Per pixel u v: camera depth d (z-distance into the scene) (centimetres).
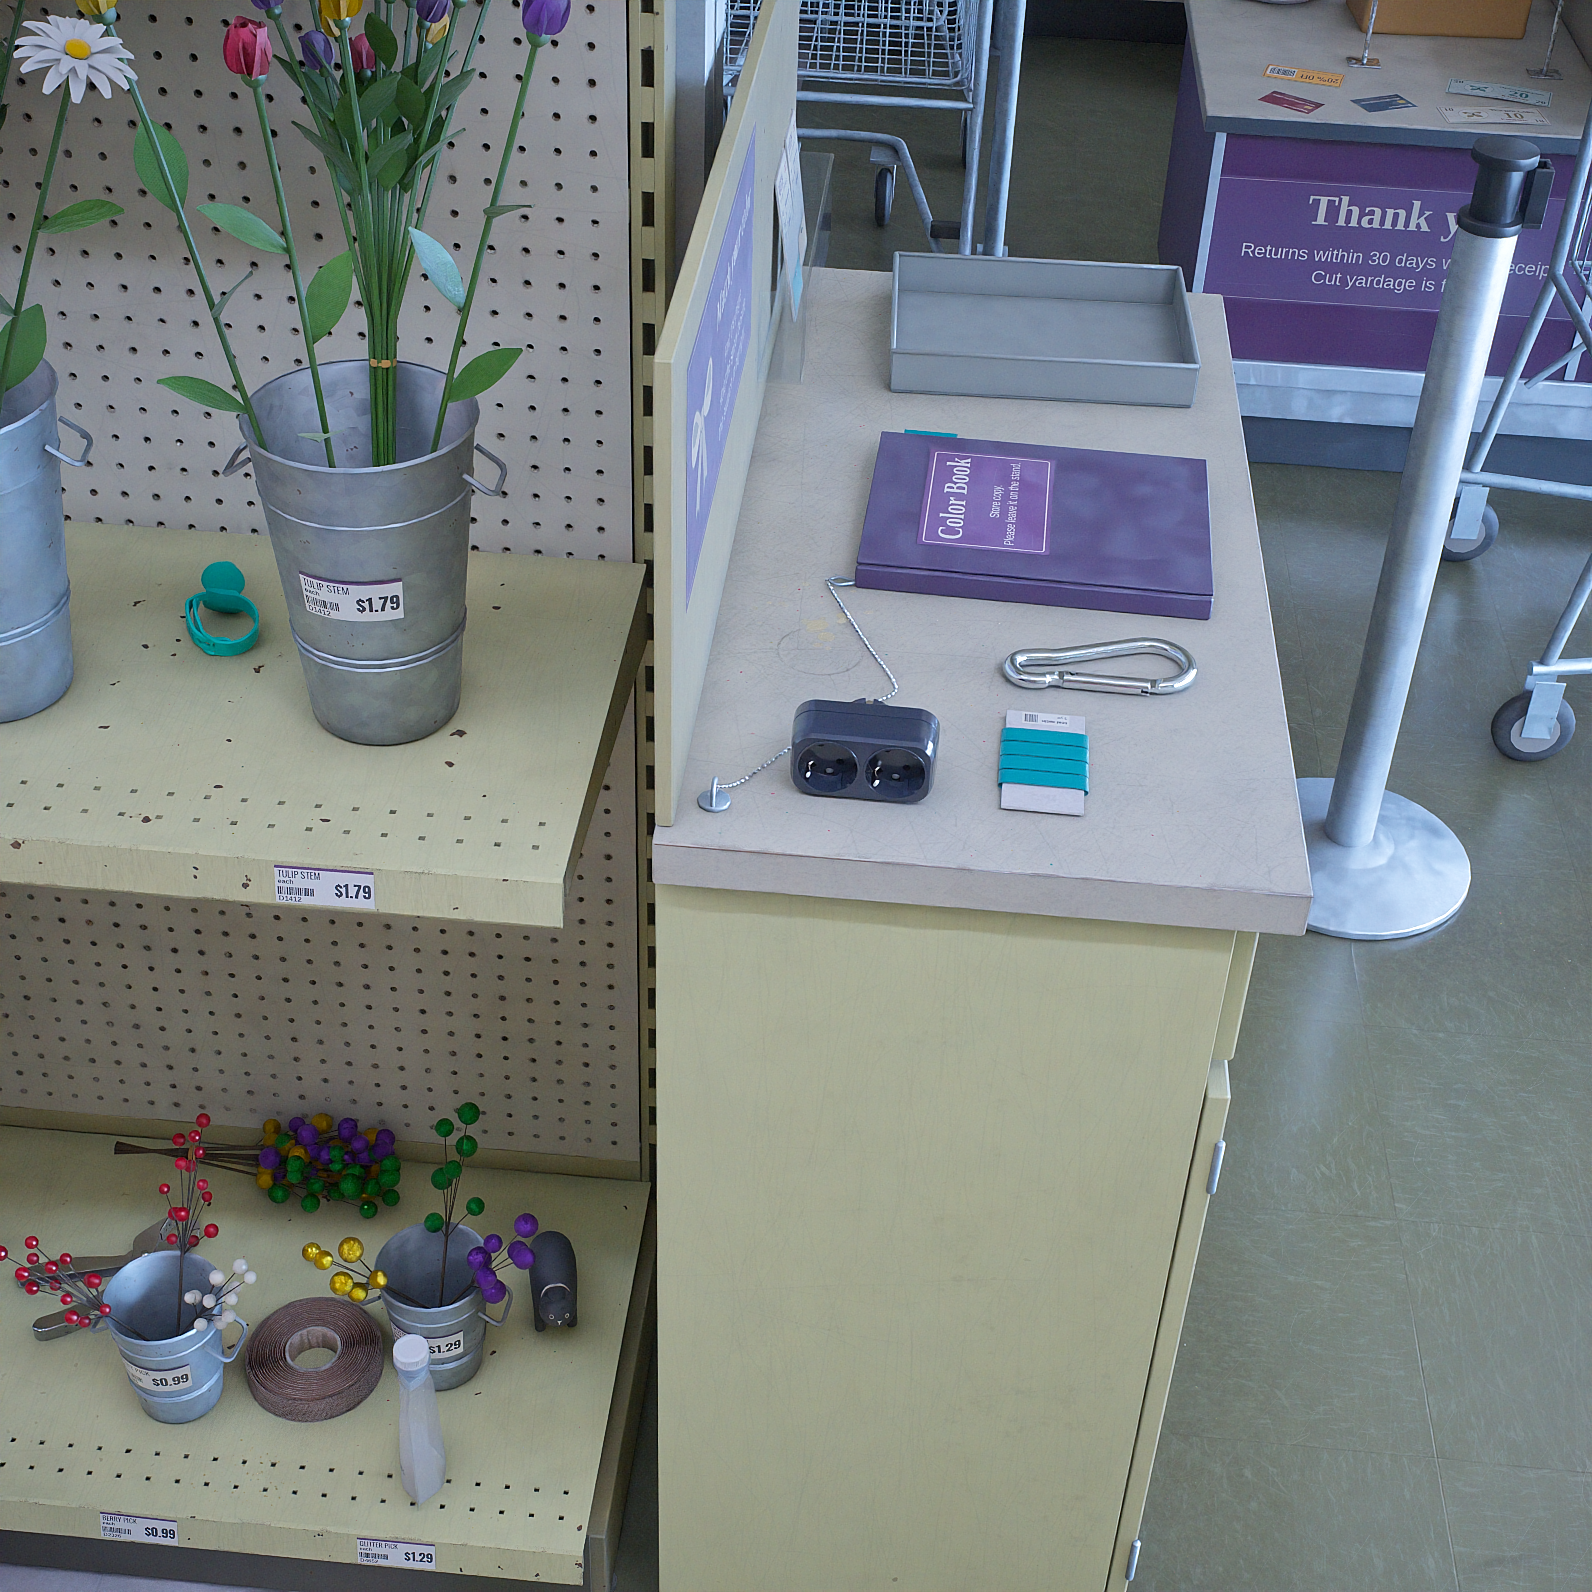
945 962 149.6
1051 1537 186.5
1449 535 345.9
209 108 158.7
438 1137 219.9
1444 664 326.6
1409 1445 217.4
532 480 174.6
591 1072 212.7
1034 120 493.7
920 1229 165.4
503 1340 204.9
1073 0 531.8
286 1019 212.0
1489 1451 217.1
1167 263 395.4
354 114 141.0
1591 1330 229.4
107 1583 200.9
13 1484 191.1
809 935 149.2
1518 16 362.4
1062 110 499.1
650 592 180.4
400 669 152.9
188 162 161.3
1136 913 143.8
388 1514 189.9
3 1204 215.8
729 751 151.7
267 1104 219.2
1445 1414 220.4
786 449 185.4
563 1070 212.9
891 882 144.0
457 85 144.7
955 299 208.5
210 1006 211.9
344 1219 215.8
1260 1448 216.5
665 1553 192.6
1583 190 337.8
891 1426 179.5
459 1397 199.7
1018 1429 178.4
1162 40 535.6
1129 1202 161.8
